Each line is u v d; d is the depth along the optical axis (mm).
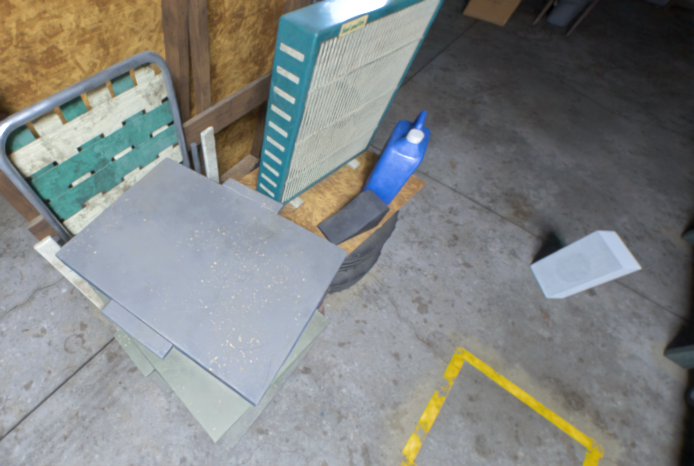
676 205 1565
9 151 546
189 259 435
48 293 1283
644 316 1244
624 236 1455
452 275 1337
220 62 941
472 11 2655
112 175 743
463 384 1109
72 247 444
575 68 2266
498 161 1712
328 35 541
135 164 776
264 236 455
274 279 420
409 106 1963
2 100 558
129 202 487
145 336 380
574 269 1176
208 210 479
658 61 2365
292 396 1089
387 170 899
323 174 1034
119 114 661
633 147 1801
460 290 1300
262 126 1421
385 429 1036
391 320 1232
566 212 1528
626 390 1095
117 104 643
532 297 1286
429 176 1644
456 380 1116
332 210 1007
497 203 1552
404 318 1236
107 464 982
